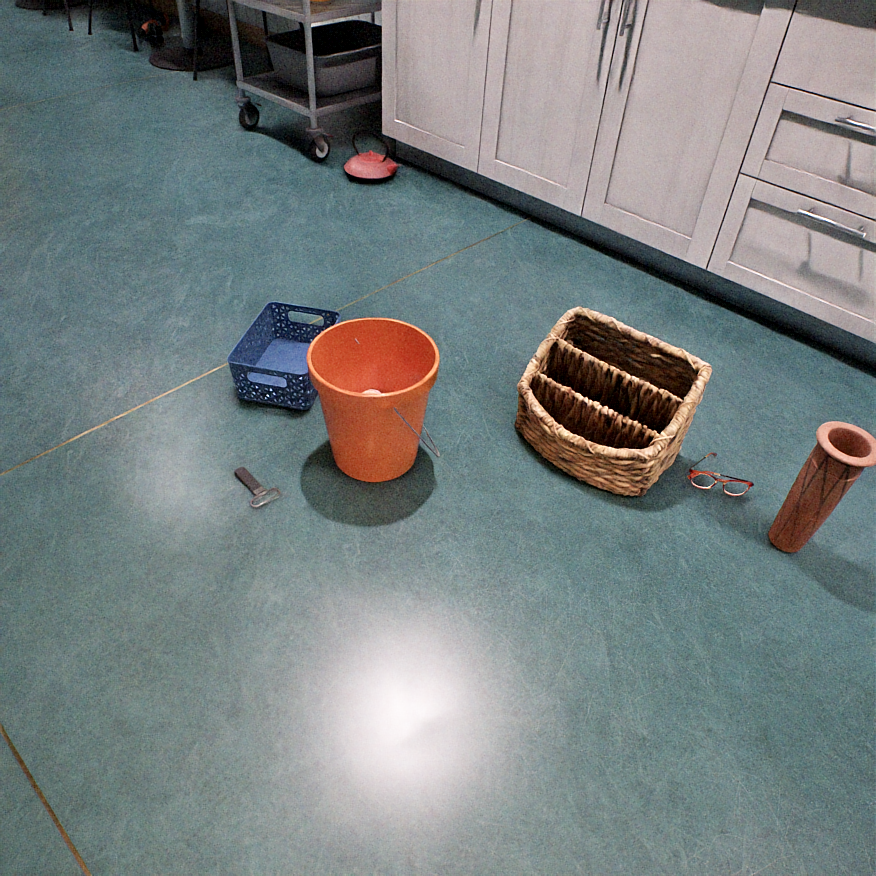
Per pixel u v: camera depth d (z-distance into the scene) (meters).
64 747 1.068
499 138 2.351
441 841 0.998
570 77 2.063
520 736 1.116
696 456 1.612
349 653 1.210
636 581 1.348
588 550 1.398
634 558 1.388
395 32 2.436
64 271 2.078
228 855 0.971
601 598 1.316
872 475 1.592
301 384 1.728
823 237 1.780
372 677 1.179
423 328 1.940
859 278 1.765
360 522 1.425
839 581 1.368
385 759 1.080
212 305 1.977
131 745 1.076
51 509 1.411
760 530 1.456
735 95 1.766
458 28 2.254
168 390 1.699
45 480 1.467
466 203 2.534
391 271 2.157
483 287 2.113
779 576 1.371
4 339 1.820
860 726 1.149
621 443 1.500
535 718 1.139
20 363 1.750
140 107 3.127
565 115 2.136
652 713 1.153
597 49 1.955
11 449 1.529
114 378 1.723
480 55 2.236
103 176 2.576
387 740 1.102
